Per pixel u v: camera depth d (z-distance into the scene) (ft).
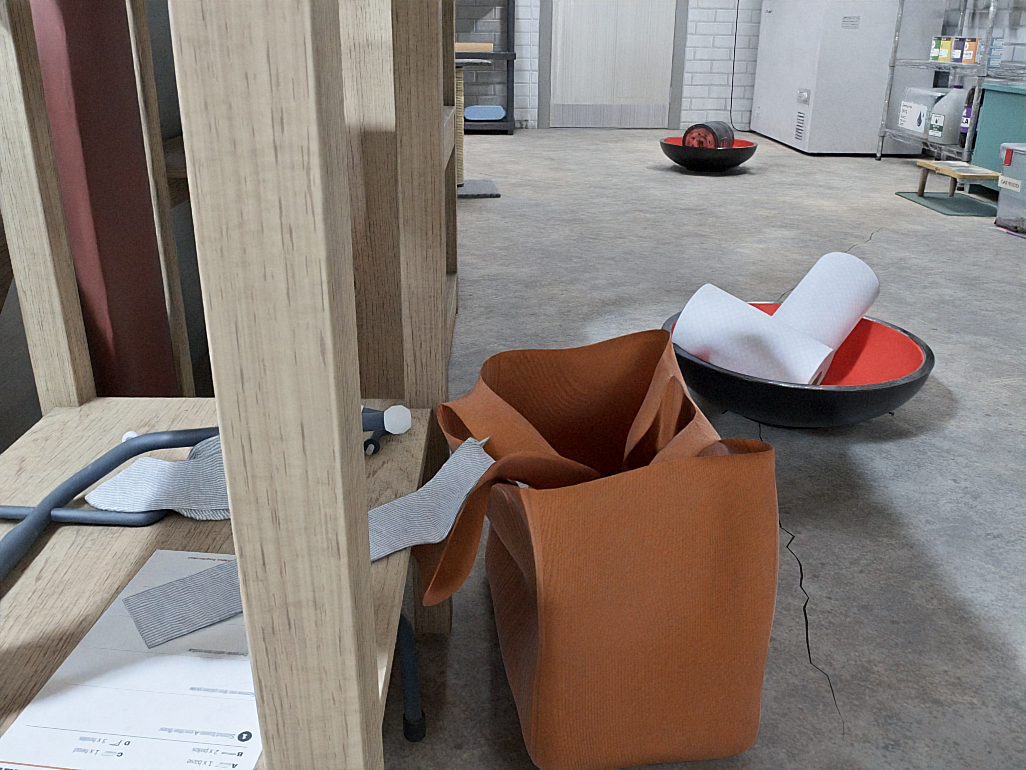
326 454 0.922
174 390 3.276
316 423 0.909
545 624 2.322
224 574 1.925
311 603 0.993
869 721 2.742
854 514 3.927
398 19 2.369
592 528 2.235
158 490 2.189
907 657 3.026
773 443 4.596
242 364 0.883
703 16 17.684
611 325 6.382
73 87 2.734
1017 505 4.004
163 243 3.441
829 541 3.719
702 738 2.521
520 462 2.244
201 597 1.848
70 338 2.726
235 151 0.804
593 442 3.366
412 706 2.603
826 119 14.727
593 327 6.336
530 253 8.366
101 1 2.692
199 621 1.772
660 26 17.748
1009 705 2.803
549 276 7.608
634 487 2.255
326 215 0.830
